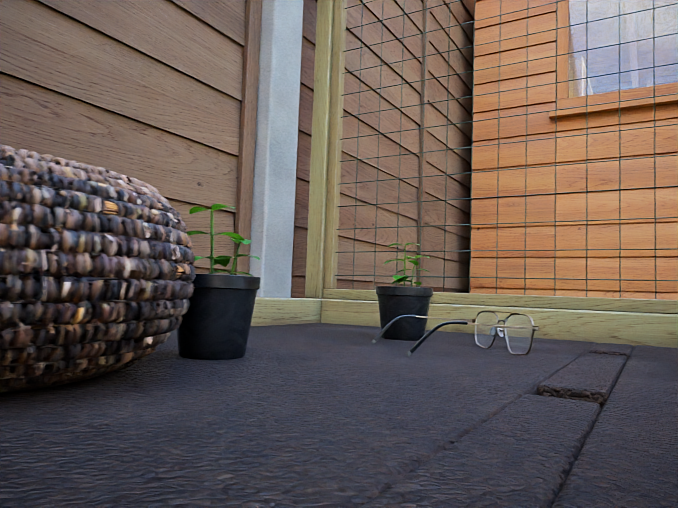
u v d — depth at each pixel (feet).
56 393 0.993
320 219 3.798
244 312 1.592
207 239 3.205
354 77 4.810
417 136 6.063
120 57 2.697
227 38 3.380
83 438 0.710
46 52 2.362
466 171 7.633
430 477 0.607
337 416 0.891
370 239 5.025
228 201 3.357
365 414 0.913
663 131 6.064
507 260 6.839
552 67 6.748
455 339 2.632
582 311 2.866
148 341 1.116
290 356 1.693
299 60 3.805
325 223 3.813
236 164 3.442
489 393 1.161
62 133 2.425
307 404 0.977
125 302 0.986
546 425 0.882
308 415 0.890
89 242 0.892
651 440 0.809
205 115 3.197
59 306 0.861
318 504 0.518
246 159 3.453
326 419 0.867
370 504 0.522
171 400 0.969
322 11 3.941
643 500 0.560
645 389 1.295
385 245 5.301
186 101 3.070
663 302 2.720
